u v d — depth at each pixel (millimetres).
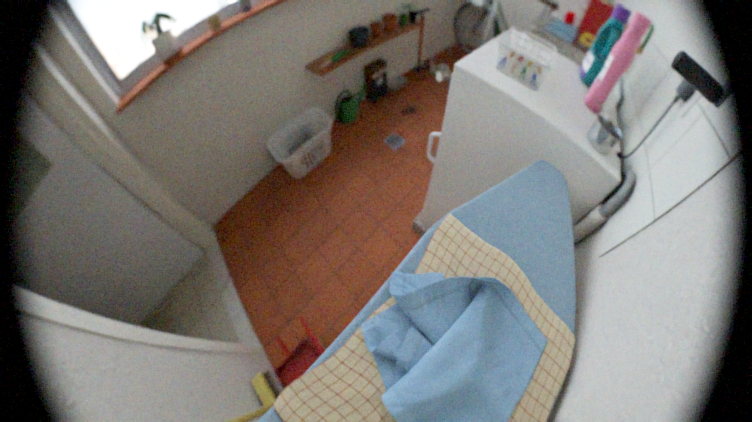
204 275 1239
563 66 562
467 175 734
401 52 2046
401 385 241
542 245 337
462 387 229
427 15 1977
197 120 996
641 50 385
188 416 362
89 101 474
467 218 375
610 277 266
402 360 262
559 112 420
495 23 1980
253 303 1151
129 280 864
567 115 416
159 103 774
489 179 660
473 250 344
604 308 245
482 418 221
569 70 550
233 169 1367
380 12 1557
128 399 238
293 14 1093
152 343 394
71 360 158
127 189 795
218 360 639
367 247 1299
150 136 805
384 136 1757
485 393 229
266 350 1024
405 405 224
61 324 166
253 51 1050
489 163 625
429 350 265
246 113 1236
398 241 1307
